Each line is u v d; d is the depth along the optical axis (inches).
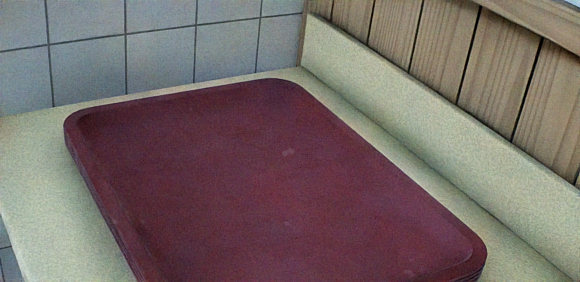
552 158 27.28
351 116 36.68
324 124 33.15
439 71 32.17
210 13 38.23
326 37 38.61
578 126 25.83
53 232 25.90
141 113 32.33
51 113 33.62
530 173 27.54
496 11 27.57
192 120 32.90
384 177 29.66
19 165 29.46
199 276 23.61
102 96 37.30
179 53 38.53
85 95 36.69
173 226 25.82
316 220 27.12
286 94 35.62
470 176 30.71
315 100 34.56
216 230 25.90
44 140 31.43
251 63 41.63
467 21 29.90
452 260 25.62
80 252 25.11
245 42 40.57
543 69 26.78
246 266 24.33
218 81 38.60
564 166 26.82
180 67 39.06
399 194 28.84
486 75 29.59
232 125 32.89
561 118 26.48
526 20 26.30
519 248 28.17
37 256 24.62
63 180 28.89
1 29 32.25
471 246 25.61
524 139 28.41
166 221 26.03
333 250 25.62
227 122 33.09
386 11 34.67
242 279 23.72
